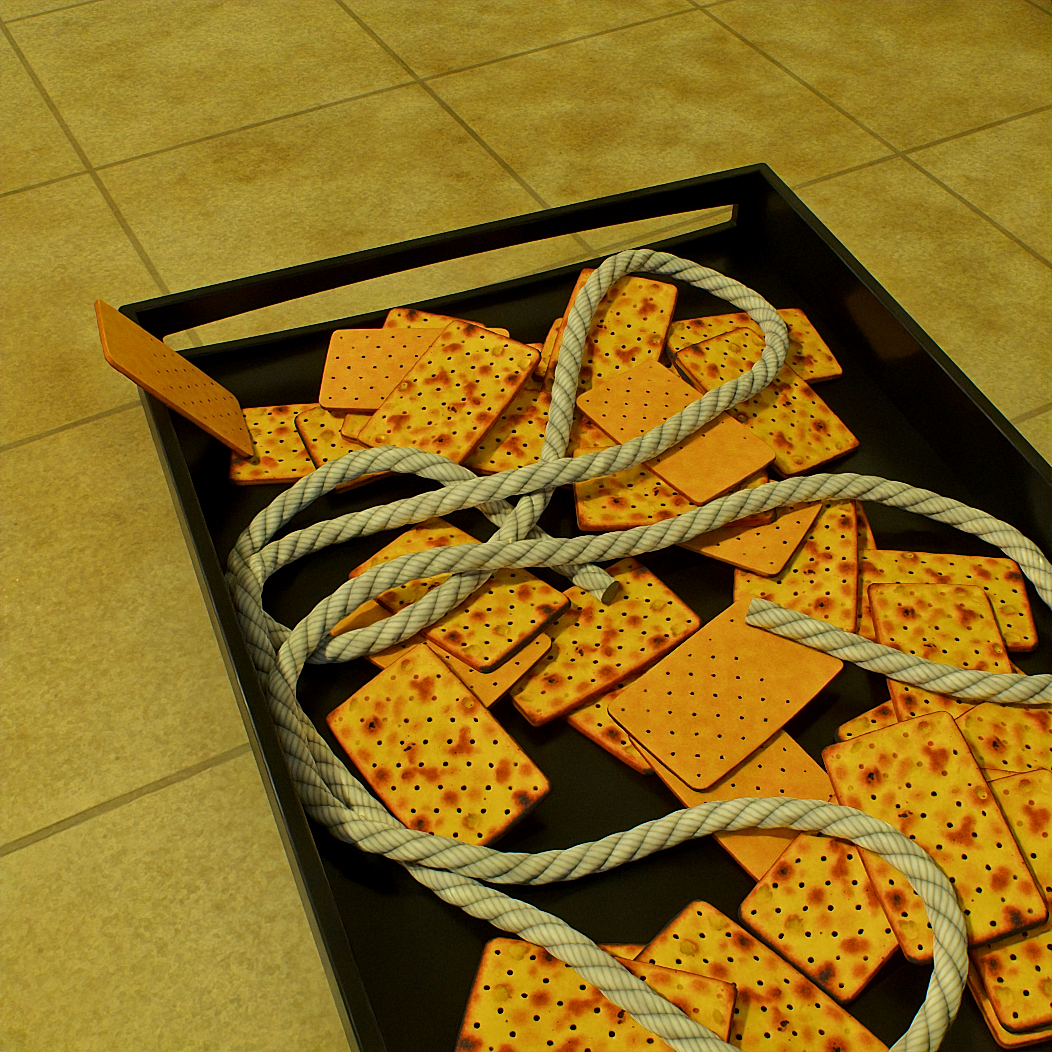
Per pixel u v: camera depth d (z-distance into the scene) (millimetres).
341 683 593
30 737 585
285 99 943
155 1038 496
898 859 498
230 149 899
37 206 855
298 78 962
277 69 971
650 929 516
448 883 515
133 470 695
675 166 887
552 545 601
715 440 661
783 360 699
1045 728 557
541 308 769
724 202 789
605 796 555
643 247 796
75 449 706
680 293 779
